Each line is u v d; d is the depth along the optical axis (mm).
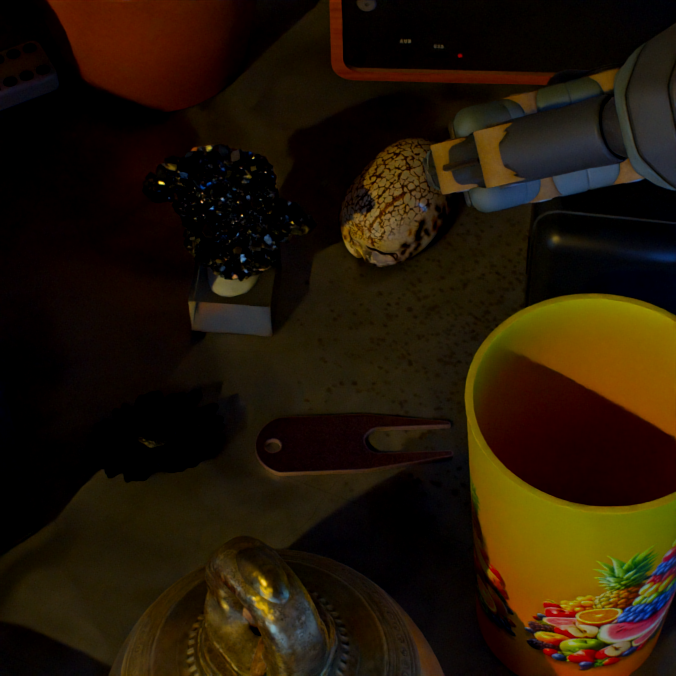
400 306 762
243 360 748
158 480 715
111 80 808
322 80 838
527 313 599
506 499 574
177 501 709
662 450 639
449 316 759
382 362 746
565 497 681
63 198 800
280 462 716
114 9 760
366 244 765
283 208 709
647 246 633
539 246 642
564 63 816
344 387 739
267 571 519
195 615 567
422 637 593
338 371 744
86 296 768
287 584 521
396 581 687
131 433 715
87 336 756
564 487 676
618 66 639
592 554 577
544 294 657
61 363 749
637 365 620
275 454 719
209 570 536
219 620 548
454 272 772
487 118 583
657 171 525
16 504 676
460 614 679
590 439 655
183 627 566
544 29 801
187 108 830
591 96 590
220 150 689
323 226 788
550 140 544
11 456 656
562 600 605
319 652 528
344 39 812
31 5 870
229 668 545
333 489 711
